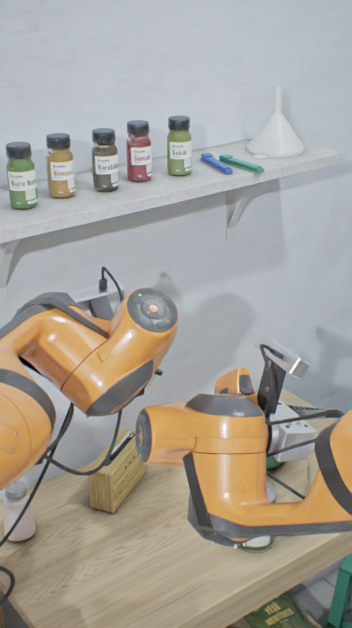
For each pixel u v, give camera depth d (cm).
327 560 165.5
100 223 163.4
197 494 103.8
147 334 106.1
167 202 146.0
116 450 167.9
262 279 196.0
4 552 156.8
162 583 149.3
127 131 147.7
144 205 143.2
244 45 169.2
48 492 172.3
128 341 106.2
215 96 169.3
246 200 178.1
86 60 149.7
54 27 144.1
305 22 176.5
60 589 148.3
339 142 195.1
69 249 161.3
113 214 140.1
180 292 182.1
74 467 181.7
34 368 111.5
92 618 142.3
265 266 195.0
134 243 170.0
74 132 153.2
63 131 151.8
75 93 150.6
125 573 151.5
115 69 153.8
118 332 106.5
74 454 180.4
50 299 107.2
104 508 166.0
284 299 203.0
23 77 143.9
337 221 204.4
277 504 98.8
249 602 154.6
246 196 176.4
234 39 167.2
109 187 144.8
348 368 228.2
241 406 104.2
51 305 106.5
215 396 105.6
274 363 116.0
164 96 162.0
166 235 174.2
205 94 167.6
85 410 107.2
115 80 154.5
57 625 141.1
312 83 183.7
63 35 145.6
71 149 154.0
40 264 158.6
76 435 178.8
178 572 151.7
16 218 133.4
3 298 156.1
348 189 202.7
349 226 207.7
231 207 181.9
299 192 193.1
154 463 109.5
